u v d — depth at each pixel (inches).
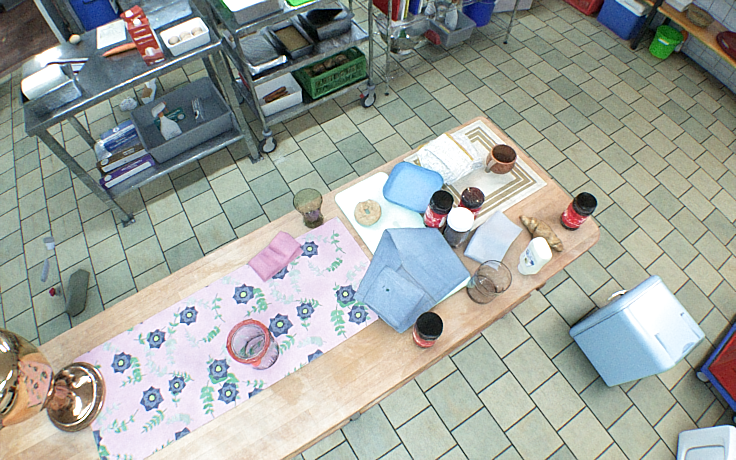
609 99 107.73
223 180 94.40
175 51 65.47
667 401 67.86
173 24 71.49
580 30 124.49
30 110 58.09
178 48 65.36
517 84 110.35
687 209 89.09
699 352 72.12
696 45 115.29
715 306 76.86
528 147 98.70
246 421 37.87
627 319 57.94
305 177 94.56
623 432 65.66
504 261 46.23
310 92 95.08
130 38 69.86
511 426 67.17
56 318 77.15
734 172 94.90
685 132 101.77
